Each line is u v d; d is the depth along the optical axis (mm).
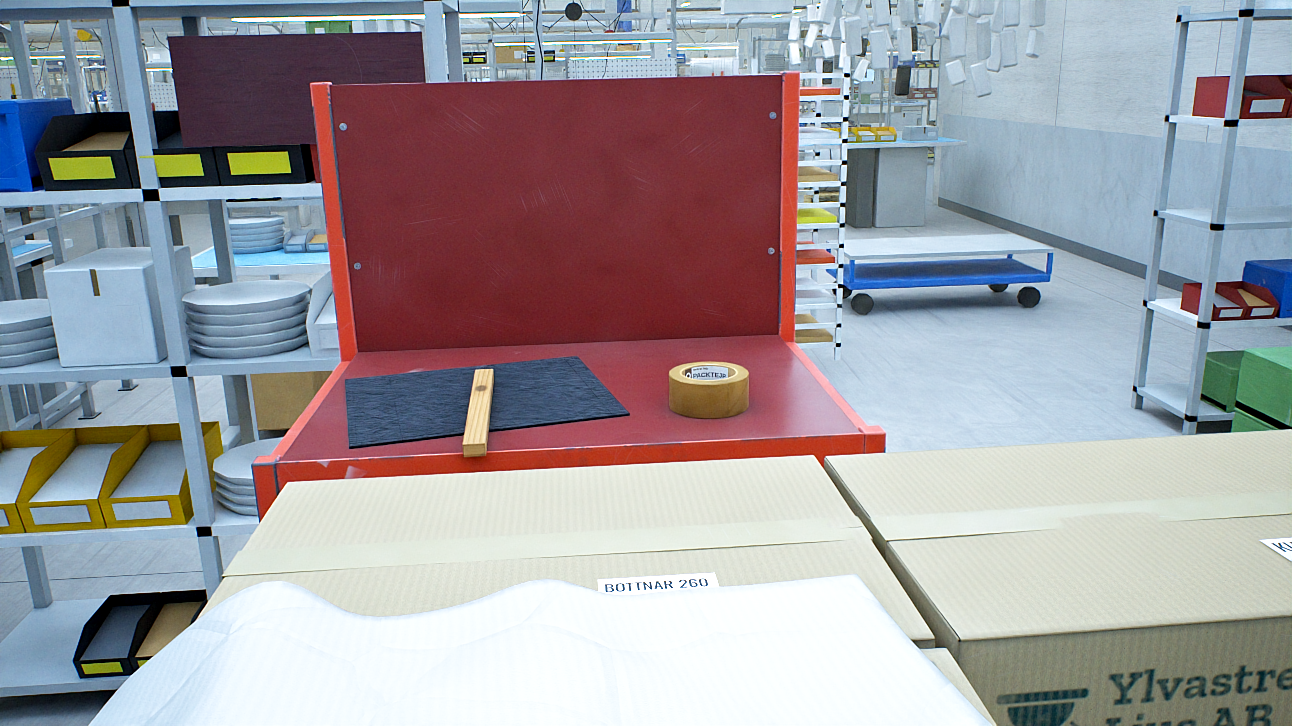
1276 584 828
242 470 2863
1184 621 778
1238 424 3491
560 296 1766
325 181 1675
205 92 2472
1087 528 933
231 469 2872
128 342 2667
